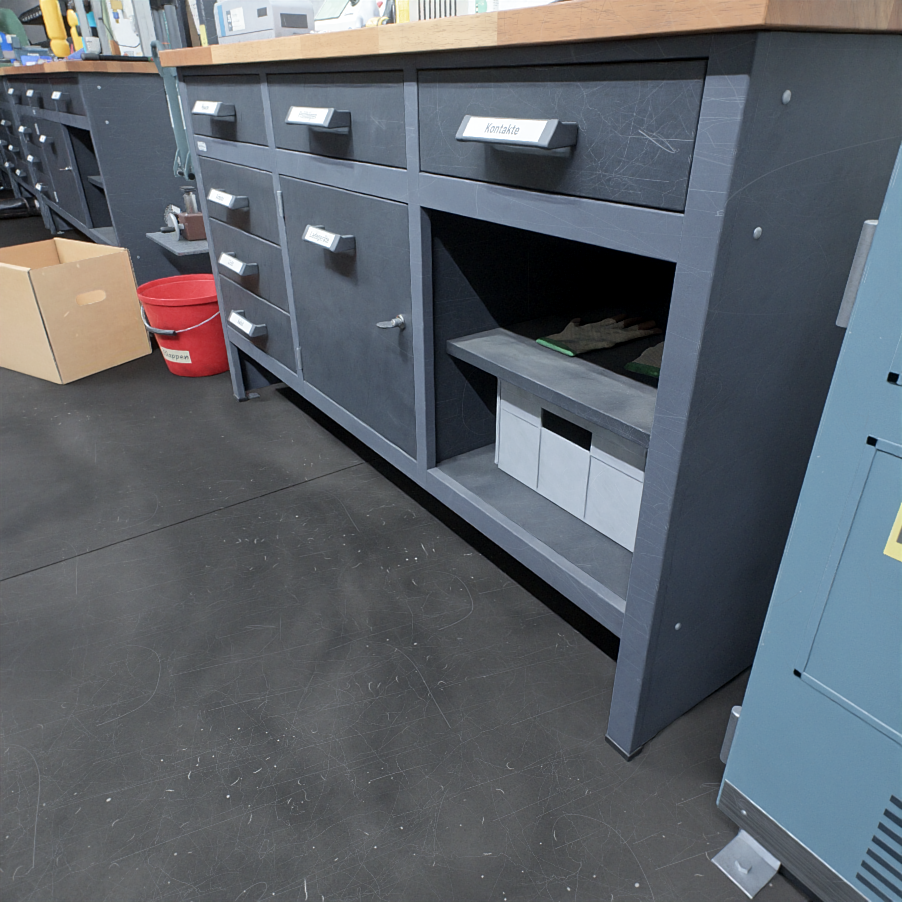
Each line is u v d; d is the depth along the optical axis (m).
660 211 0.620
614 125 0.635
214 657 1.060
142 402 1.918
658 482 0.711
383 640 1.089
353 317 1.186
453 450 1.158
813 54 0.557
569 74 0.661
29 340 2.007
